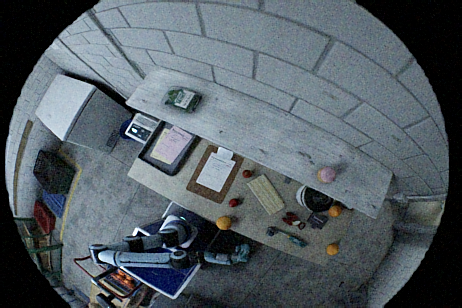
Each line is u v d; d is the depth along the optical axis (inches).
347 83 14.81
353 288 69.07
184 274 68.17
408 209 71.75
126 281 64.51
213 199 44.45
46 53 34.65
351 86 14.86
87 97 53.83
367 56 10.17
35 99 52.51
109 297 32.11
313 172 25.63
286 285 72.64
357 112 18.06
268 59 17.46
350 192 24.92
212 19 14.07
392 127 16.05
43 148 74.48
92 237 79.89
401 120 13.95
